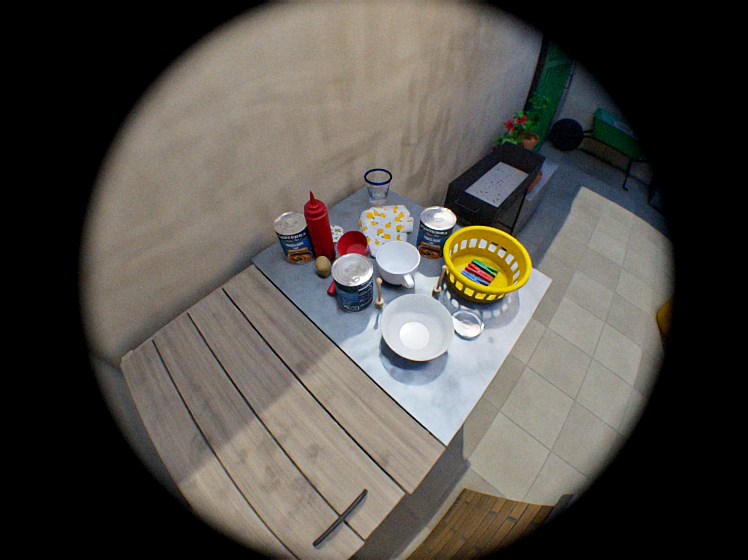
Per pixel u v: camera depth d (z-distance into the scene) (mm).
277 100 542
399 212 783
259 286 645
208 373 513
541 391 1238
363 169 889
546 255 1783
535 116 1593
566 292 1593
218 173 540
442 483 1021
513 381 1275
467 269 662
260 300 620
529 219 2012
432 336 564
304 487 398
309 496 390
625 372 1262
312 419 465
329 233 638
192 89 407
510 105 1533
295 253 668
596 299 1557
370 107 751
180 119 423
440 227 627
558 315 1495
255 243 725
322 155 727
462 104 1116
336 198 871
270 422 460
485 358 544
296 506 380
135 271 507
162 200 480
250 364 526
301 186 735
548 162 1769
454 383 514
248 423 458
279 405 479
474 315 604
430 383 515
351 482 404
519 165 1373
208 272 658
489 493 987
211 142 492
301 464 420
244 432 448
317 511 377
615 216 2065
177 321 585
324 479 406
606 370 1280
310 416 468
